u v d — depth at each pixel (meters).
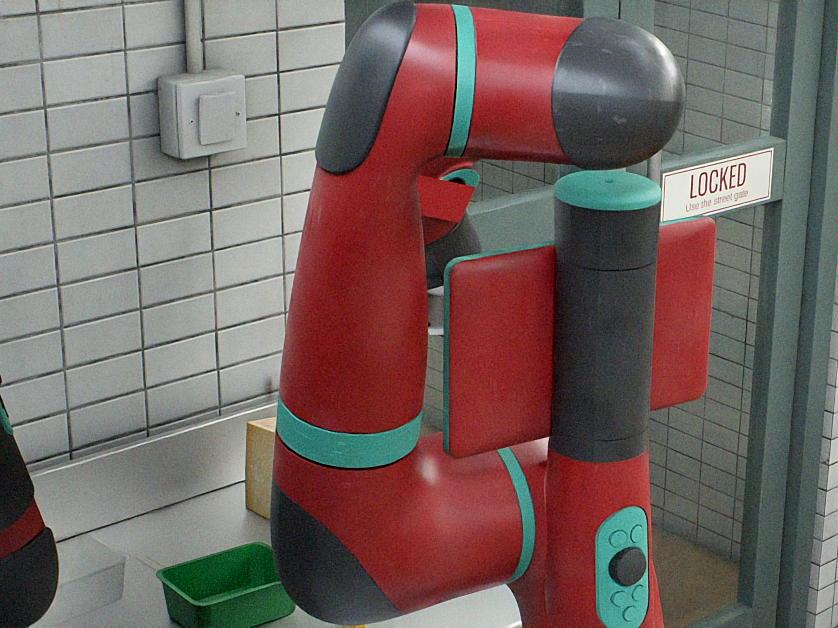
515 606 2.152
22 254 2.105
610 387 1.515
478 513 1.544
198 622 2.020
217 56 2.220
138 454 2.262
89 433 2.239
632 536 1.572
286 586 1.520
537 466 1.586
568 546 1.569
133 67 2.141
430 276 1.787
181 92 2.147
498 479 1.561
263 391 2.417
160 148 2.198
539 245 1.498
